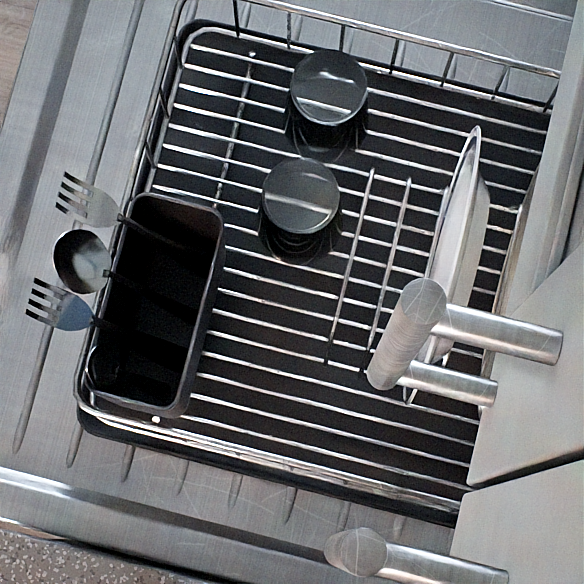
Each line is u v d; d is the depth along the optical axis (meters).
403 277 1.201
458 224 1.127
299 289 1.173
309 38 1.239
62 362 1.198
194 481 1.184
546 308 0.456
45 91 1.217
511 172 1.214
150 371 1.158
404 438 1.182
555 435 0.380
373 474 1.178
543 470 0.424
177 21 1.109
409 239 1.206
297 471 1.150
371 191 1.212
